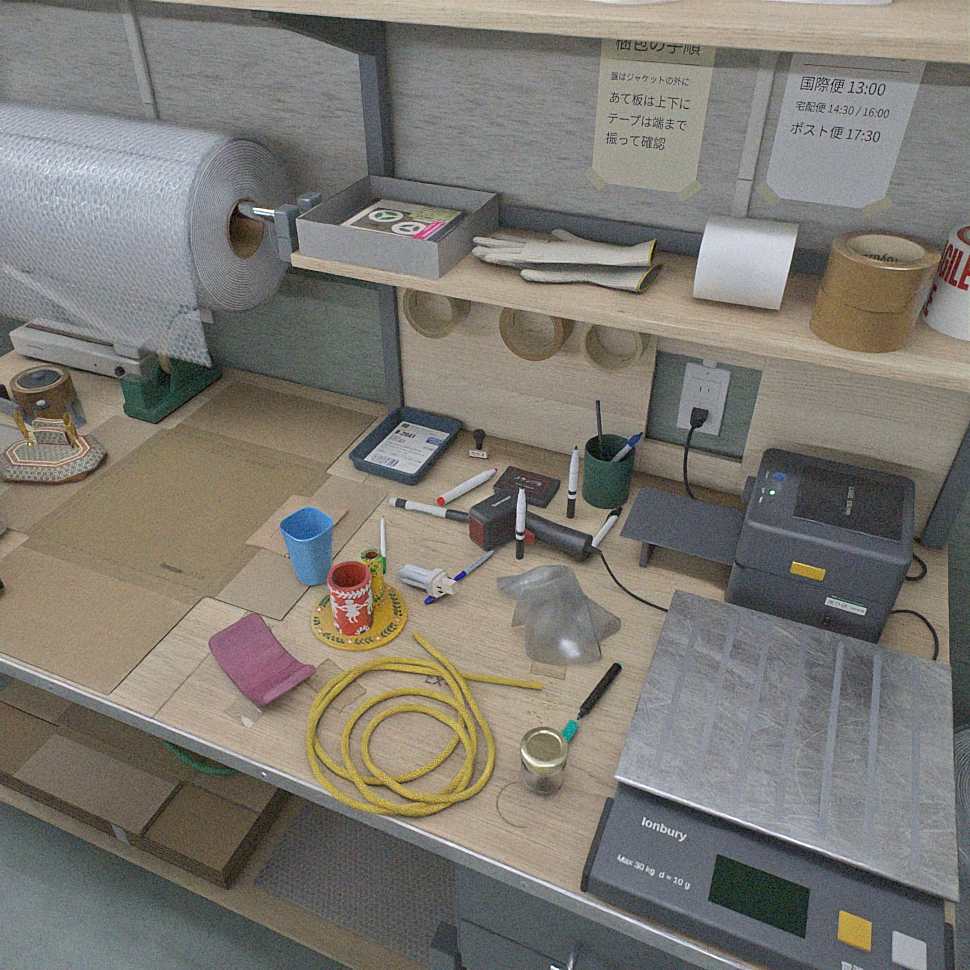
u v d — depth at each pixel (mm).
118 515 1336
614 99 1137
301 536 1210
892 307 905
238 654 1088
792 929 789
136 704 1049
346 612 1102
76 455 1414
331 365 1618
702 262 991
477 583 1218
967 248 922
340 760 985
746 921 795
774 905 806
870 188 1076
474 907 1018
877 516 1077
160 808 1648
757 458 1325
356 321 1532
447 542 1289
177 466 1440
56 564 1246
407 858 1650
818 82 1033
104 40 1410
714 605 1080
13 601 1187
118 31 1389
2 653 1115
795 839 829
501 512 1244
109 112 1489
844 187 1087
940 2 860
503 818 927
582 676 1083
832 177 1086
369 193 1292
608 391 1364
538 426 1461
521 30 841
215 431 1525
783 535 1061
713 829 868
